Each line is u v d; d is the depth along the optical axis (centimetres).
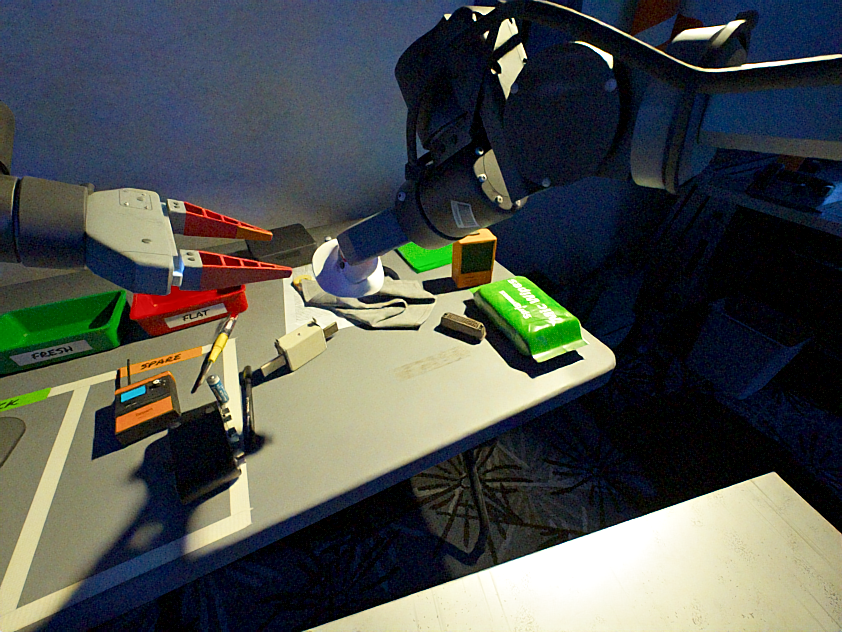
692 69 11.1
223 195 85.5
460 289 72.4
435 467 119.4
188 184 81.2
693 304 149.0
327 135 88.3
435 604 33.6
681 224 146.9
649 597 33.9
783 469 118.0
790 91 10.6
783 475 116.3
